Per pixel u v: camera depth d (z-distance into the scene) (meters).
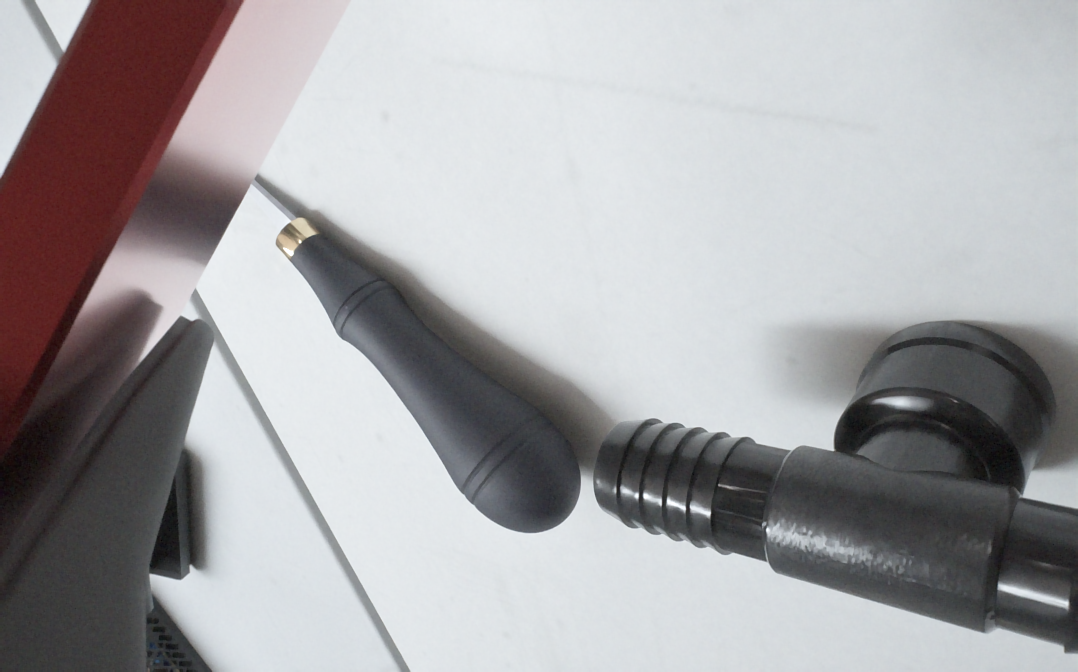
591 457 0.237
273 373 0.314
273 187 0.260
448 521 0.295
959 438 0.145
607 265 0.201
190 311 0.327
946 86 0.143
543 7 0.178
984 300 0.156
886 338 0.170
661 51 0.168
